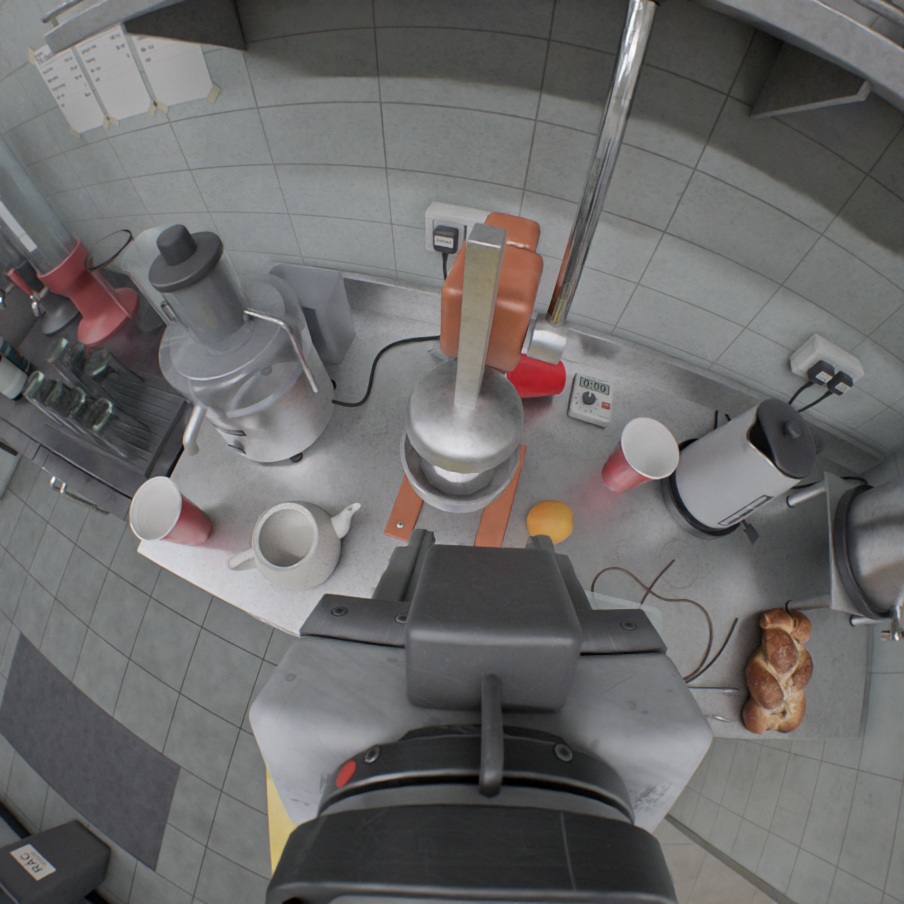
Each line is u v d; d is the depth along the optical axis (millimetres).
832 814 356
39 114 366
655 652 80
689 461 540
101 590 1319
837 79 118
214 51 309
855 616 475
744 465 425
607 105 132
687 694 64
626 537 565
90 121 398
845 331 396
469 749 51
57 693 1096
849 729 397
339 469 605
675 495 569
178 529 466
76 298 641
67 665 1162
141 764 1032
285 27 283
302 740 60
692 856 904
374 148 438
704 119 273
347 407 650
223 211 594
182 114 403
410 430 297
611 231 454
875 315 344
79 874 641
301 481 596
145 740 1083
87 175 521
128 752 1044
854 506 431
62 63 284
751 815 540
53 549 1372
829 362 427
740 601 517
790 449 382
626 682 71
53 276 547
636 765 54
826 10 69
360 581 538
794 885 330
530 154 394
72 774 951
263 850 948
